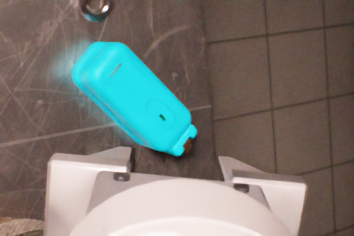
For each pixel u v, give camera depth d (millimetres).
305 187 255
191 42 601
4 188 534
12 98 528
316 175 1928
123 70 522
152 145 549
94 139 566
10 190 536
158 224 152
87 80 518
